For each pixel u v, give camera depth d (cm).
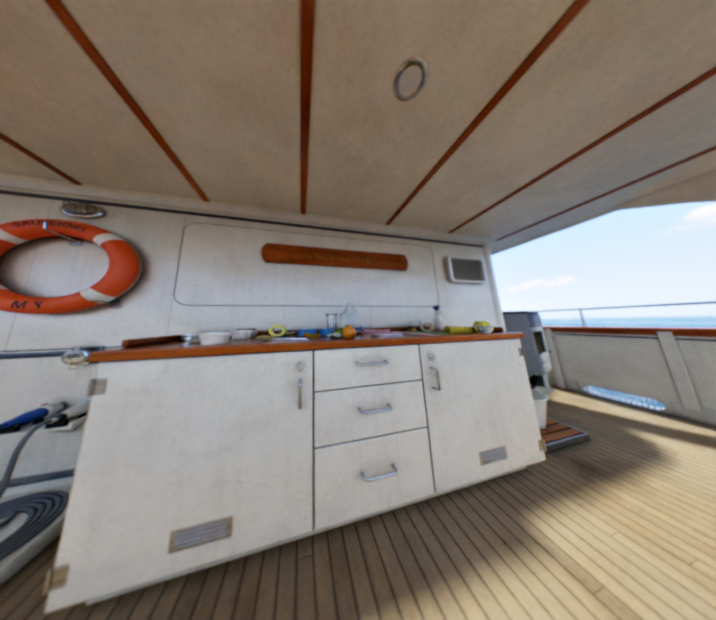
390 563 53.4
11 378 82.6
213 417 54.2
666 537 58.4
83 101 63.7
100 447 47.1
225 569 52.8
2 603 47.1
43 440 81.4
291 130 74.6
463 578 50.0
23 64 54.5
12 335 85.4
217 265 113.1
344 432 62.4
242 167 91.7
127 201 108.1
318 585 49.2
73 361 84.7
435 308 131.6
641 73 59.2
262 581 50.2
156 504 47.6
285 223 130.3
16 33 48.8
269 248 121.8
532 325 166.8
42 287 91.3
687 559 53.1
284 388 60.4
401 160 89.5
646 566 51.7
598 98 65.7
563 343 184.1
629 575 50.0
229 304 110.5
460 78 59.6
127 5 44.9
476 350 83.1
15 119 68.8
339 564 53.4
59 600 40.8
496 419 78.6
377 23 48.3
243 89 61.3
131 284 97.4
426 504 70.4
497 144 82.3
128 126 72.0
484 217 140.7
